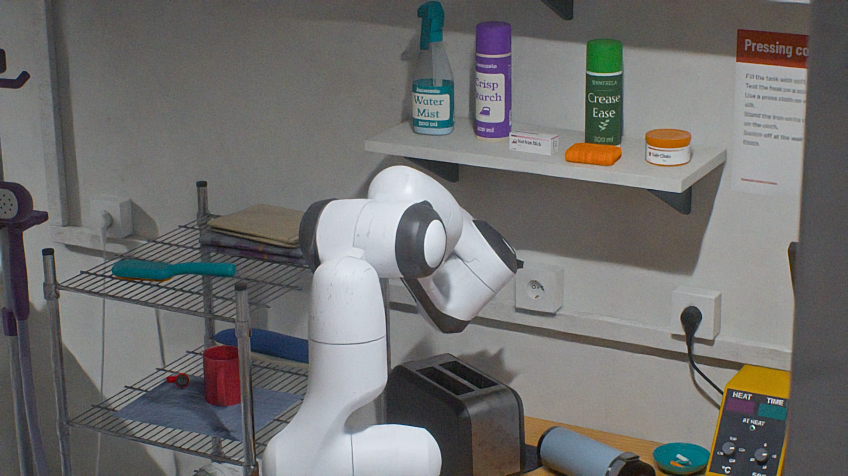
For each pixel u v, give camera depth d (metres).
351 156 3.555
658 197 3.088
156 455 4.055
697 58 3.138
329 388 2.453
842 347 0.768
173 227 3.833
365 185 3.559
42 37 3.824
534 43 3.285
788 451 0.795
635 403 3.403
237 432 3.317
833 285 0.762
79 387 4.111
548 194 3.363
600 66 3.100
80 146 3.896
